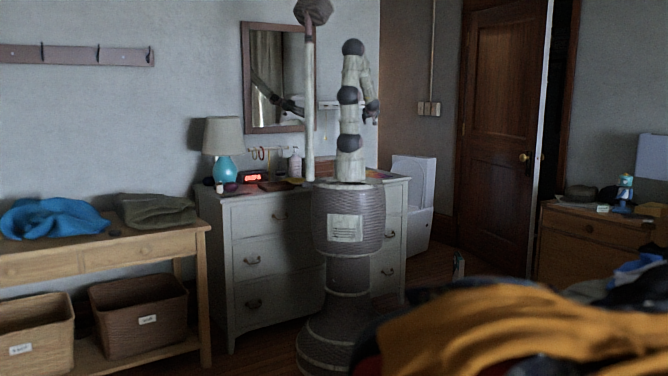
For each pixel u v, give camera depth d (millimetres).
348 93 2344
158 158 2807
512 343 1110
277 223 2720
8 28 2342
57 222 2107
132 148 2725
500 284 1287
